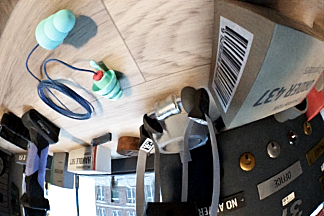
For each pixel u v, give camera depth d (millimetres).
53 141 173
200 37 104
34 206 72
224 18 71
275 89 75
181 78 149
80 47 91
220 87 123
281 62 50
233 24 64
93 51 99
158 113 163
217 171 80
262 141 277
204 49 116
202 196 257
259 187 213
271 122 293
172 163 330
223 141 320
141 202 110
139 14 79
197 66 135
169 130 203
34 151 127
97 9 67
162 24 90
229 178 261
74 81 122
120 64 119
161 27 92
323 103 114
